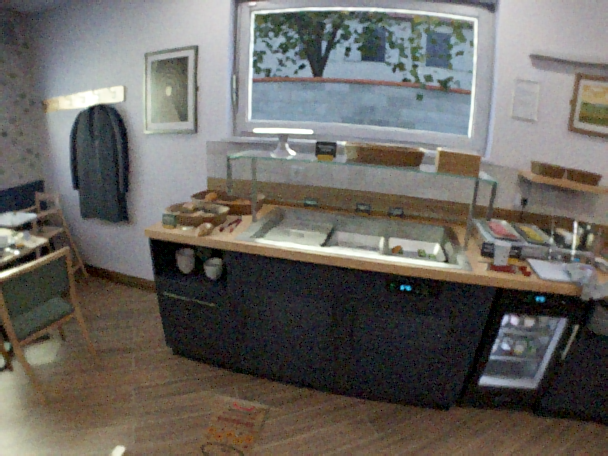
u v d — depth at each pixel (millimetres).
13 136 2343
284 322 1664
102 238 2737
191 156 2242
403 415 1648
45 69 2336
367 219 1975
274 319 1677
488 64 1672
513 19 1447
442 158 1277
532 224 1784
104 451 1281
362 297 1502
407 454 1402
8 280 1250
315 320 1610
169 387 1766
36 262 1363
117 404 1576
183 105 2119
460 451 1385
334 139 2076
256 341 1752
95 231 2737
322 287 1536
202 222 1700
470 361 1468
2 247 1667
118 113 2237
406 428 1561
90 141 2312
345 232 2020
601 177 1445
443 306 1420
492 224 1697
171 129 2200
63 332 1985
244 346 1784
